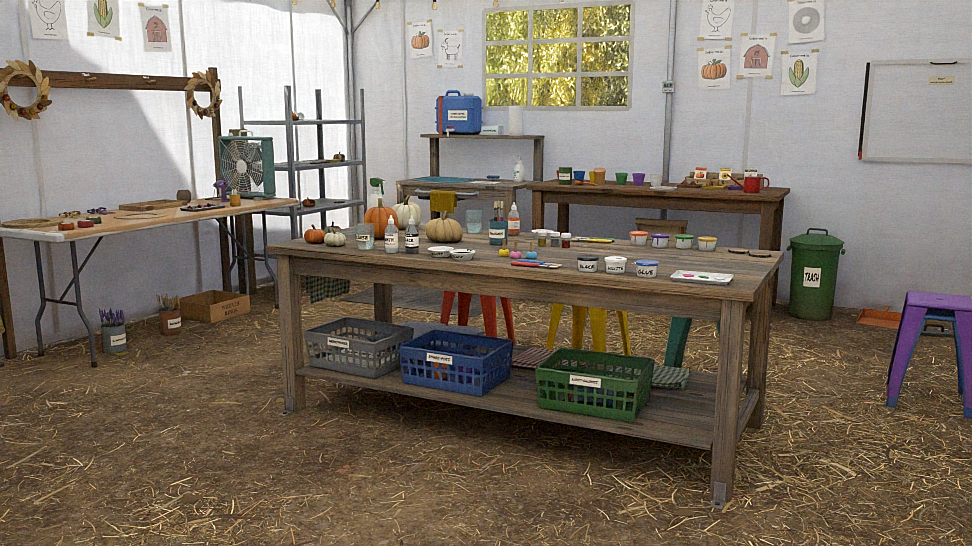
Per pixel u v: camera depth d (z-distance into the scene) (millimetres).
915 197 5180
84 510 2719
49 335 4618
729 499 2776
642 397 3088
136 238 5099
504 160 6425
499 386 3355
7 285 4312
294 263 3478
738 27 5464
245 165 5393
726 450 2747
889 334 4876
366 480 2942
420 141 6737
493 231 3464
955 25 4915
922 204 5169
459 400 3200
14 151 4337
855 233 5377
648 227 5603
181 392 3857
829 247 5062
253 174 5440
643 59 5793
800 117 5400
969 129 4966
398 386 3355
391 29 6666
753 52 5445
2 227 4119
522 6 6118
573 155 6158
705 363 4311
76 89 4627
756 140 5546
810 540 2536
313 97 6524
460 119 6265
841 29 5194
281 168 5650
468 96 6224
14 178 4352
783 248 5603
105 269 4912
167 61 5190
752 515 2692
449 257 3186
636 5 5743
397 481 2935
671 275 2765
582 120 6075
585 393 3011
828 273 5118
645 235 3469
